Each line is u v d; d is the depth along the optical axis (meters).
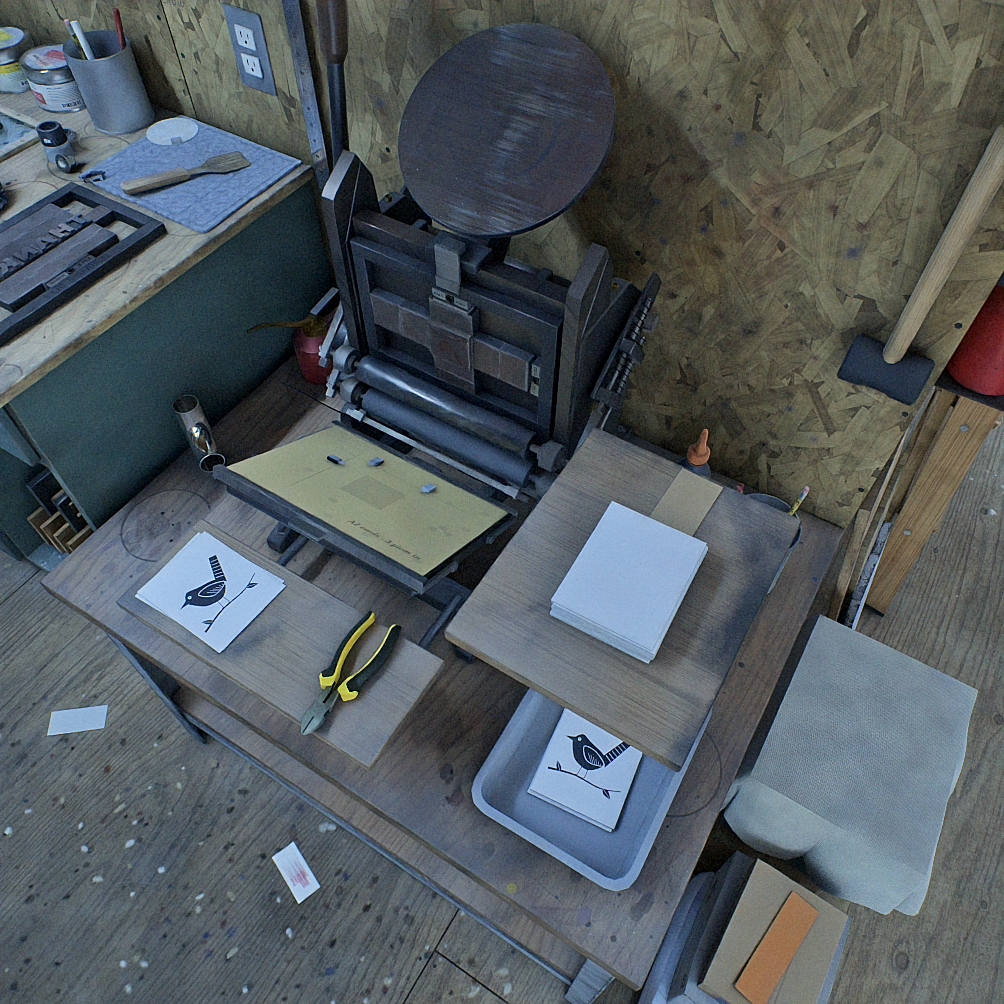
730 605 0.826
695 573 0.828
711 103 0.893
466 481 1.275
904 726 1.179
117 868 1.512
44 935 1.447
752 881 1.123
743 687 1.075
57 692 1.714
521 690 1.069
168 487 1.262
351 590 1.156
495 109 0.910
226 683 1.071
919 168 0.826
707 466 1.155
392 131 1.165
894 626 1.827
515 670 0.782
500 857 0.947
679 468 0.932
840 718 1.184
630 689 0.771
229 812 1.573
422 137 0.930
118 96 1.297
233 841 1.542
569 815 0.972
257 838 1.545
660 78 0.904
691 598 0.830
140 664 1.349
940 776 1.136
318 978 1.411
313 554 1.192
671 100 0.914
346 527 0.931
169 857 1.524
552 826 0.965
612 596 0.804
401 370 1.105
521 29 0.915
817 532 1.224
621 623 0.786
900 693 1.209
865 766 1.144
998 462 2.114
